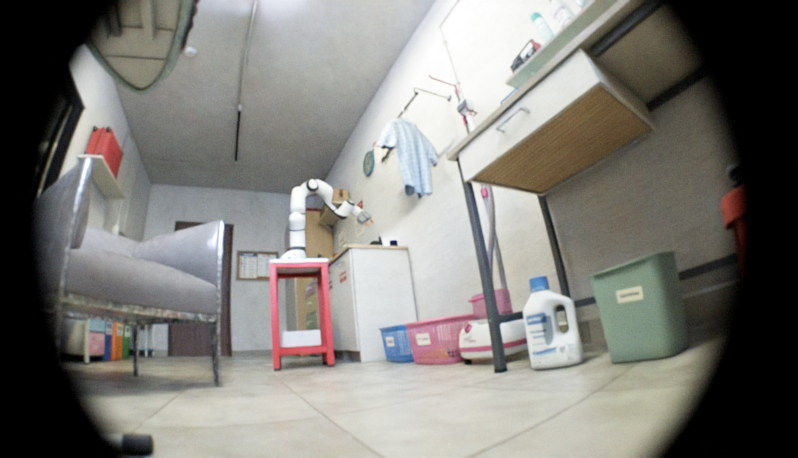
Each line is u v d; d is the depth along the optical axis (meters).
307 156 4.465
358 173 3.729
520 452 0.311
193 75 2.703
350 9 2.363
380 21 2.519
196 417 0.575
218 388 1.040
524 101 0.871
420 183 1.950
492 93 1.755
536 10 1.415
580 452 0.265
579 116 0.795
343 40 2.676
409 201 2.595
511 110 0.920
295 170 4.782
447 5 2.189
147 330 3.704
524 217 1.524
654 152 0.931
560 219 1.327
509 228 1.612
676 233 0.852
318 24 2.465
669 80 0.774
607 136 0.900
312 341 1.974
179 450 0.358
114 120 2.659
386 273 2.383
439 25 2.260
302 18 2.377
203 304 1.109
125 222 3.331
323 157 4.546
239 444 0.421
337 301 2.531
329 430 0.514
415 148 1.981
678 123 0.836
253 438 0.459
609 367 0.620
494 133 0.988
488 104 1.787
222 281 4.482
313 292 3.496
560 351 0.786
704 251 0.754
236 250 4.731
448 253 2.083
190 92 2.906
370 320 2.192
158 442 0.377
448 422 0.496
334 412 0.661
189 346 3.921
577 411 0.400
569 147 0.958
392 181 2.899
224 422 0.554
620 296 0.640
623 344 0.620
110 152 2.284
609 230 1.104
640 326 0.584
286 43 2.603
